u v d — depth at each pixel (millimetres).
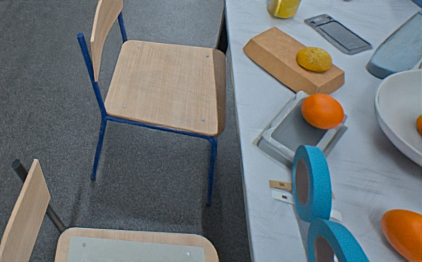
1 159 1656
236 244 1335
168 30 2220
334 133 771
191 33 2185
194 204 1449
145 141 1670
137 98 1281
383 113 787
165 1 2436
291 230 676
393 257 654
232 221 1392
